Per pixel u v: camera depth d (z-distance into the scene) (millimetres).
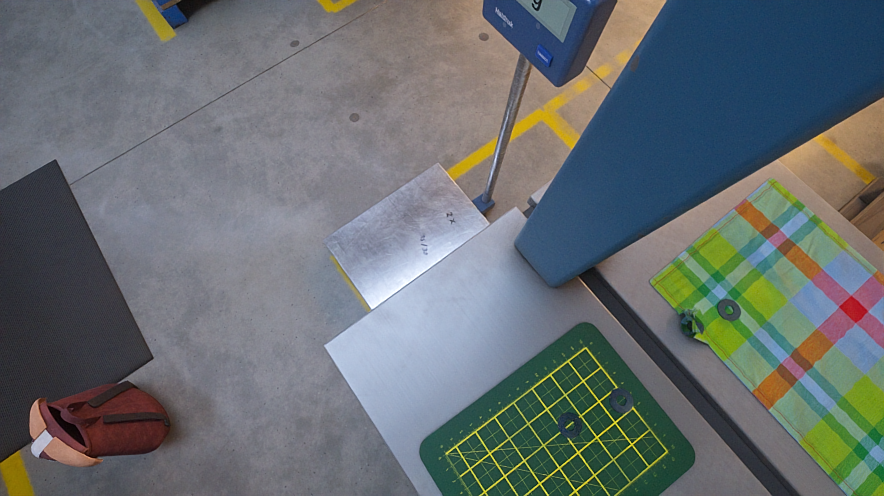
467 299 389
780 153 126
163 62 1500
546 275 372
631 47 1461
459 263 401
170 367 1158
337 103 1421
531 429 350
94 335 1188
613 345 372
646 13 1508
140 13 1579
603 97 1398
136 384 1146
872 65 93
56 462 1088
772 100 116
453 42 1490
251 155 1366
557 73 557
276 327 1185
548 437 348
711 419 362
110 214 1313
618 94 165
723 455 342
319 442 1086
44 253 1273
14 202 1332
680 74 136
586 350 369
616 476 338
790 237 399
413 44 1493
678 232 404
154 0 1490
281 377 1141
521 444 347
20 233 1296
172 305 1214
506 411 355
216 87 1458
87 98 1459
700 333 370
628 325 389
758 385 358
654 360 379
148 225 1297
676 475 336
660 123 156
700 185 158
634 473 338
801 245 396
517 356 372
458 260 402
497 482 339
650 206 190
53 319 1206
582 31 477
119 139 1401
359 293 1209
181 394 1134
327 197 1310
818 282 384
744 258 393
